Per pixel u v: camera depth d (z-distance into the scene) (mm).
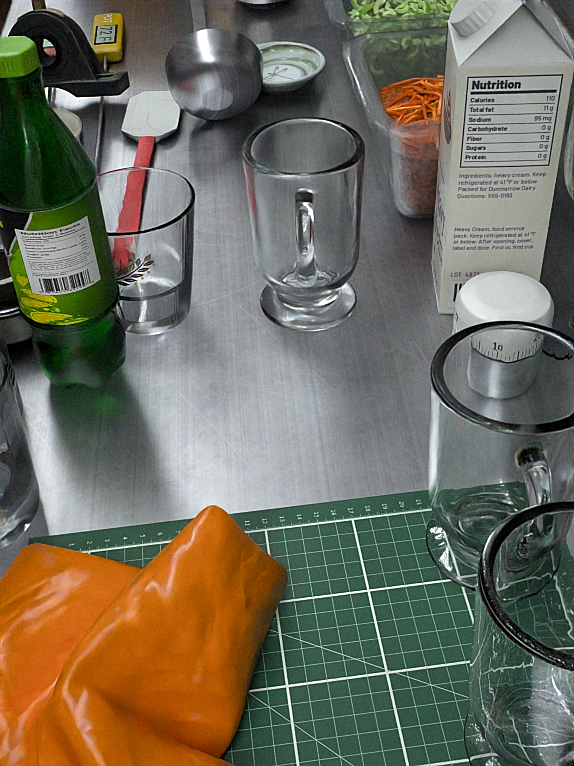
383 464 596
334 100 956
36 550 543
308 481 588
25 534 566
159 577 455
